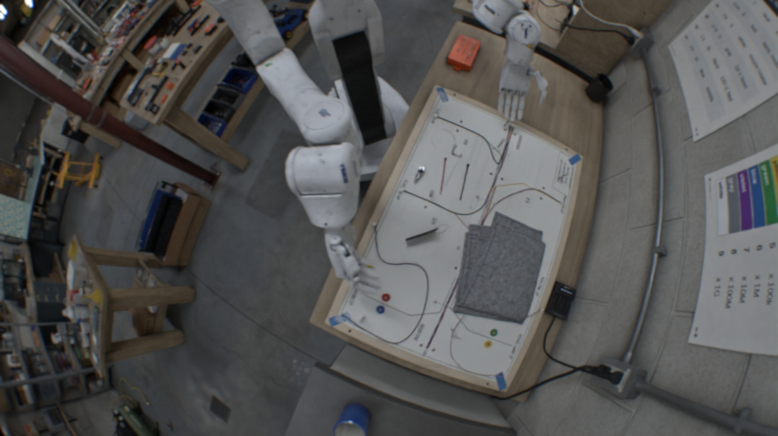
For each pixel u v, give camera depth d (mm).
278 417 1305
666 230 357
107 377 1148
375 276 492
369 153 1311
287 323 1439
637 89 542
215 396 1316
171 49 854
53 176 1813
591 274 596
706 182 252
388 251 646
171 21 794
